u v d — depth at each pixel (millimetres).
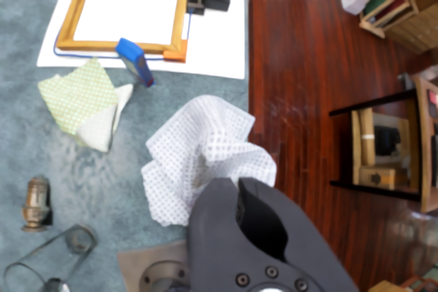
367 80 1572
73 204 274
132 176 300
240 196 135
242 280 58
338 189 1379
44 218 238
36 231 219
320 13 1529
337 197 1372
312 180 1332
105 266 274
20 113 265
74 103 276
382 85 1624
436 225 1753
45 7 286
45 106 277
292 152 1316
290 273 60
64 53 285
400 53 1795
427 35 1508
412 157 767
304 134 1351
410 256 1573
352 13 1647
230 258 67
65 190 273
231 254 69
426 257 1670
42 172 267
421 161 693
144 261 276
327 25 1529
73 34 286
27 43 274
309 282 56
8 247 234
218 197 107
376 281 1422
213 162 218
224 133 219
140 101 314
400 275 1518
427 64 1985
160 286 239
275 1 1428
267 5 1404
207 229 81
